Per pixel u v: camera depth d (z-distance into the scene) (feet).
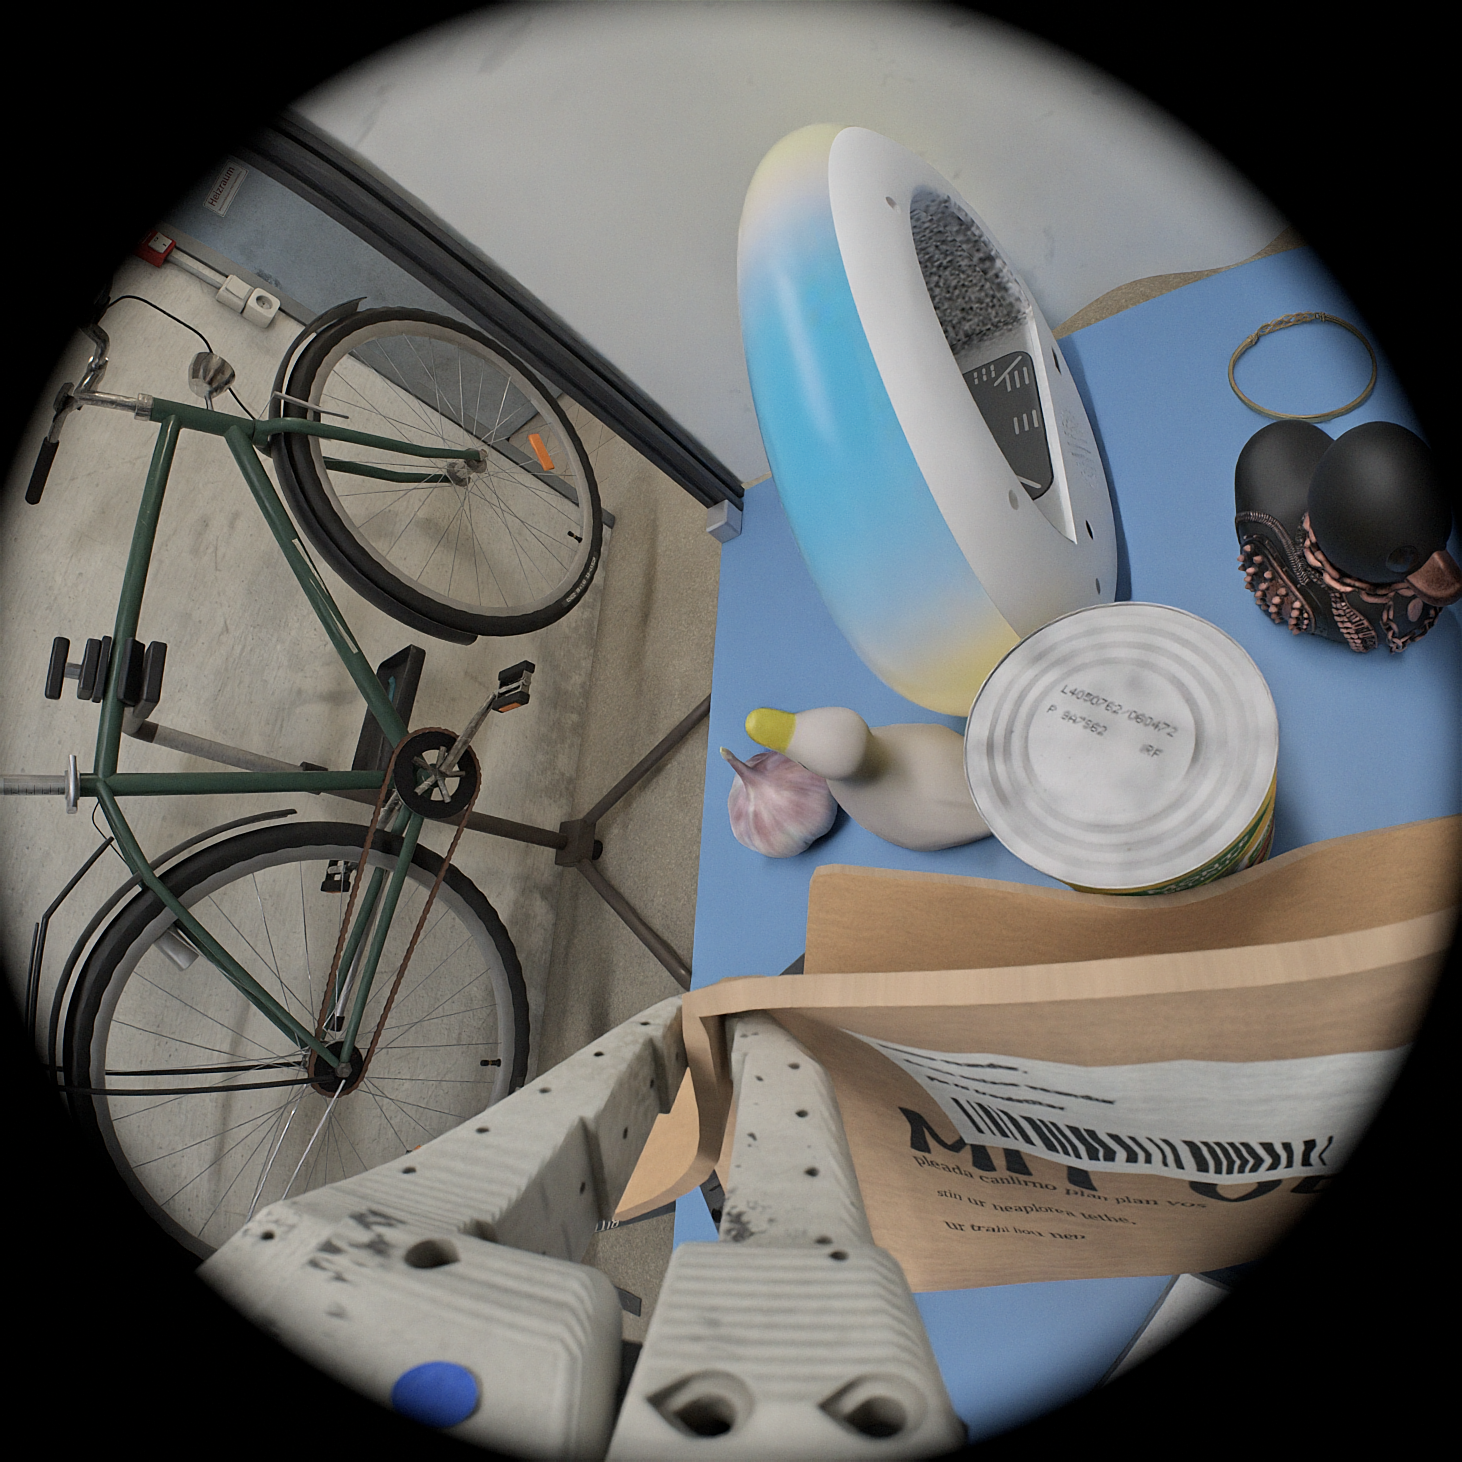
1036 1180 0.387
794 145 0.559
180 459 3.972
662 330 1.155
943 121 0.793
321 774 3.127
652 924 4.897
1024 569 0.591
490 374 9.085
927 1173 0.447
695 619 5.723
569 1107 0.262
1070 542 0.673
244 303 4.320
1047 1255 0.440
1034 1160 0.370
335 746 4.516
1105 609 0.565
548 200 0.944
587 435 8.375
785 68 0.742
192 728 3.819
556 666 6.211
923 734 0.863
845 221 0.517
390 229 0.886
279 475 3.244
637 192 0.948
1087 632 0.569
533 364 1.126
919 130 0.804
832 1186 0.212
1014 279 0.806
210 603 4.019
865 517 0.542
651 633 6.077
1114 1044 0.231
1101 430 0.967
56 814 3.147
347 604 4.768
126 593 2.576
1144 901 0.507
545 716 5.999
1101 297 4.052
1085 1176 0.355
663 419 1.301
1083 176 0.854
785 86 0.765
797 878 1.073
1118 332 0.994
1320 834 0.646
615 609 6.602
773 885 1.099
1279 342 0.812
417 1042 4.523
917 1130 0.423
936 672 0.642
